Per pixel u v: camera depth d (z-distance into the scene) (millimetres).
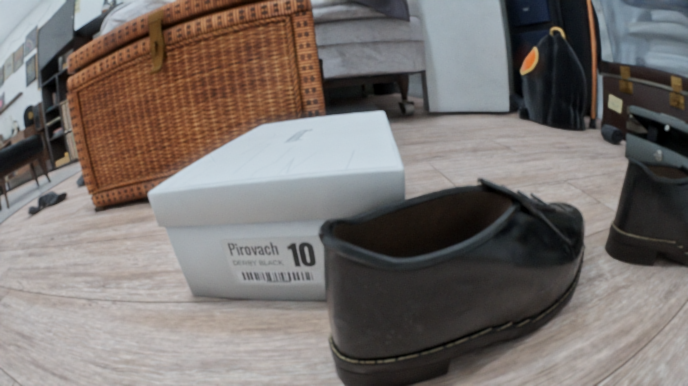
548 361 159
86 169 554
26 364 144
